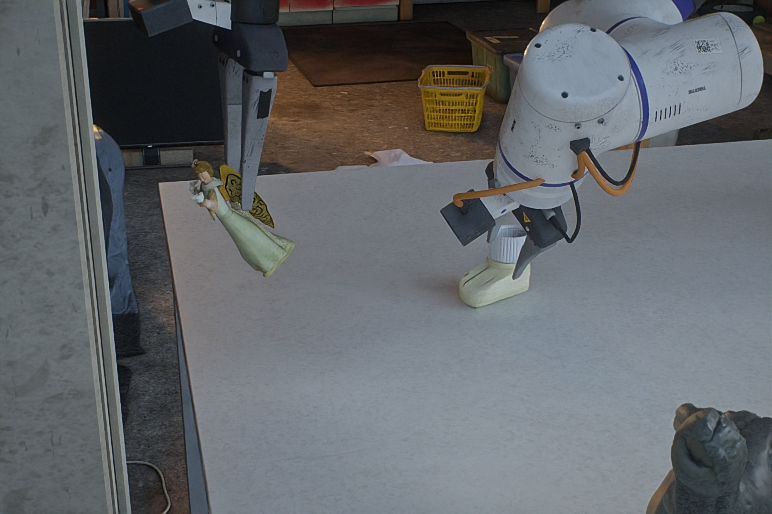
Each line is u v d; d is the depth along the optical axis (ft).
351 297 4.816
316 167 16.095
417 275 5.033
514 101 3.586
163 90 15.988
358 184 6.194
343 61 22.288
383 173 6.371
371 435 3.786
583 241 5.408
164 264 12.813
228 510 3.393
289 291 4.874
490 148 16.933
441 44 23.760
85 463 2.591
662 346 4.387
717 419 2.132
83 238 2.413
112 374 2.989
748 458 2.348
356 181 6.242
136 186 15.337
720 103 3.700
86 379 2.518
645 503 3.423
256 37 3.277
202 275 5.037
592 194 6.035
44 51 2.249
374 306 4.731
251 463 3.630
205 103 16.148
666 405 3.967
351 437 3.775
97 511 2.642
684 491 2.239
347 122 18.270
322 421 3.871
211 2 3.282
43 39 2.241
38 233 2.376
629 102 3.567
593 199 5.961
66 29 2.400
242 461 3.641
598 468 3.600
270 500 3.441
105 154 12.499
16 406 2.501
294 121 18.330
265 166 16.142
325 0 25.651
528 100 3.479
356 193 6.056
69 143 2.327
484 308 4.711
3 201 2.334
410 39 24.240
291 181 6.244
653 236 5.467
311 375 4.175
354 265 5.140
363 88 20.347
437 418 3.888
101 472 2.609
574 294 4.840
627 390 4.067
